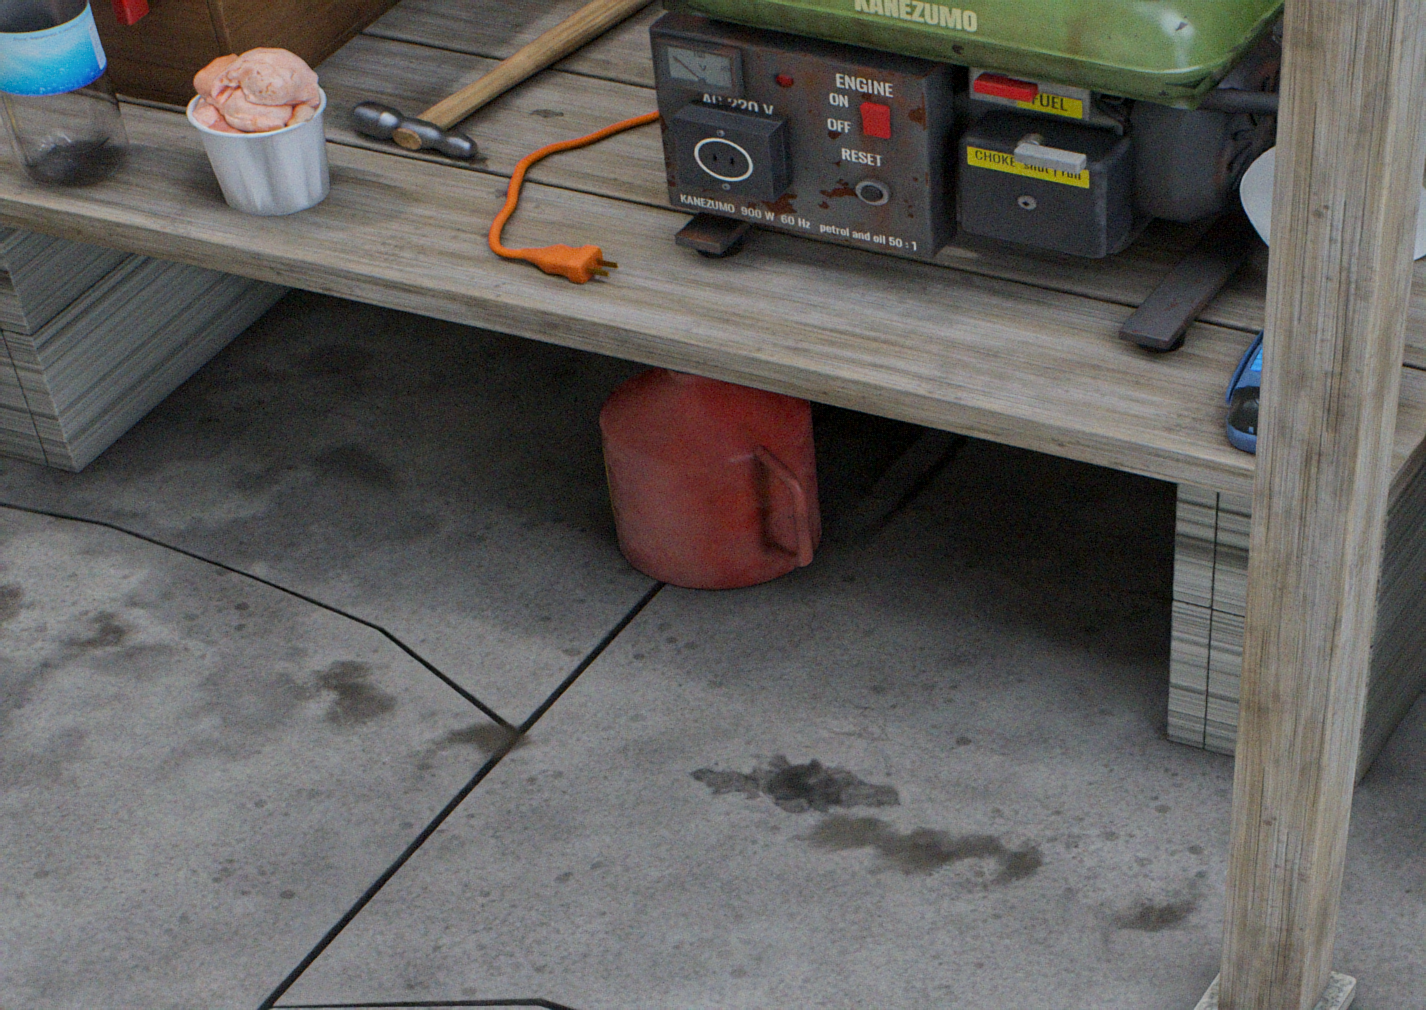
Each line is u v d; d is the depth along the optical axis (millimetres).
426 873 2638
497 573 2877
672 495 2757
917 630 2823
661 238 2541
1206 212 2418
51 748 2737
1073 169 2296
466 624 2833
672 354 2473
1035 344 2447
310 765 2720
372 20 2756
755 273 2509
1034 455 2978
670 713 2757
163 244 2576
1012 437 2416
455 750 2730
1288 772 2228
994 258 2519
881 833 2663
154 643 2822
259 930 2598
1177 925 2595
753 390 2732
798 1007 2541
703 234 2496
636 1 2744
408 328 3114
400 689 2780
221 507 2941
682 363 2477
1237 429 2339
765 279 2504
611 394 2779
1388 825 2665
